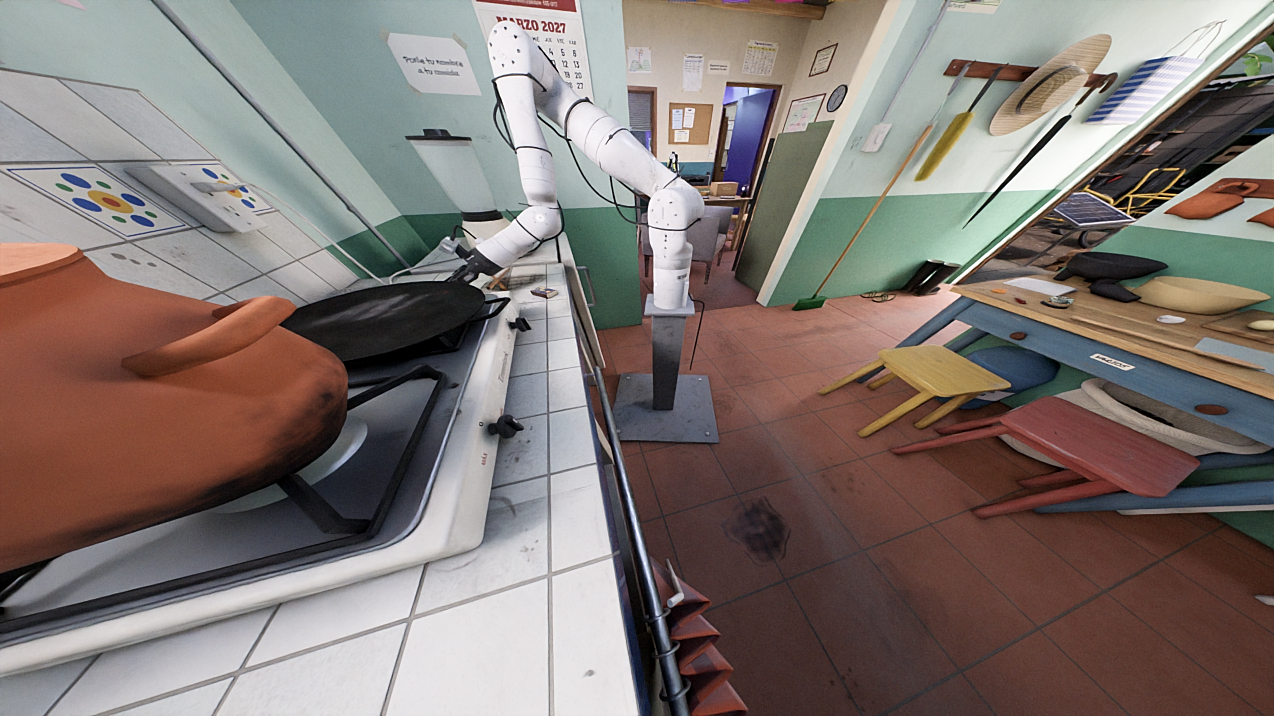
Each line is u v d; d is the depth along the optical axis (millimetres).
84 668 182
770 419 1235
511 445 321
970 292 888
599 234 1304
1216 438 810
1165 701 597
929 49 1027
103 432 115
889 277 2241
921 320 1975
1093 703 595
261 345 167
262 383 160
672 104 3310
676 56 2987
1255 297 729
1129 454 673
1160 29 1174
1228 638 675
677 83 3172
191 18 535
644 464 1055
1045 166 1663
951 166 1490
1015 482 997
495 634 194
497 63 432
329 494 216
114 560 181
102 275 136
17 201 305
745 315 2036
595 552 234
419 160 925
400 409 288
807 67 3204
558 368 437
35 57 349
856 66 2736
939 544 838
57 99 351
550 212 545
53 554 122
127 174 390
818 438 1152
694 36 2897
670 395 1129
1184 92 1424
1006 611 715
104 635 153
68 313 118
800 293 2114
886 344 1725
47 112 341
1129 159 3759
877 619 703
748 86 3400
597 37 800
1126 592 746
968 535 858
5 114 313
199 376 138
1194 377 604
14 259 114
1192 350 607
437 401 297
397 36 713
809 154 1537
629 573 747
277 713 167
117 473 120
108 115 389
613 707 169
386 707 169
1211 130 3570
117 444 118
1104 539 849
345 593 212
